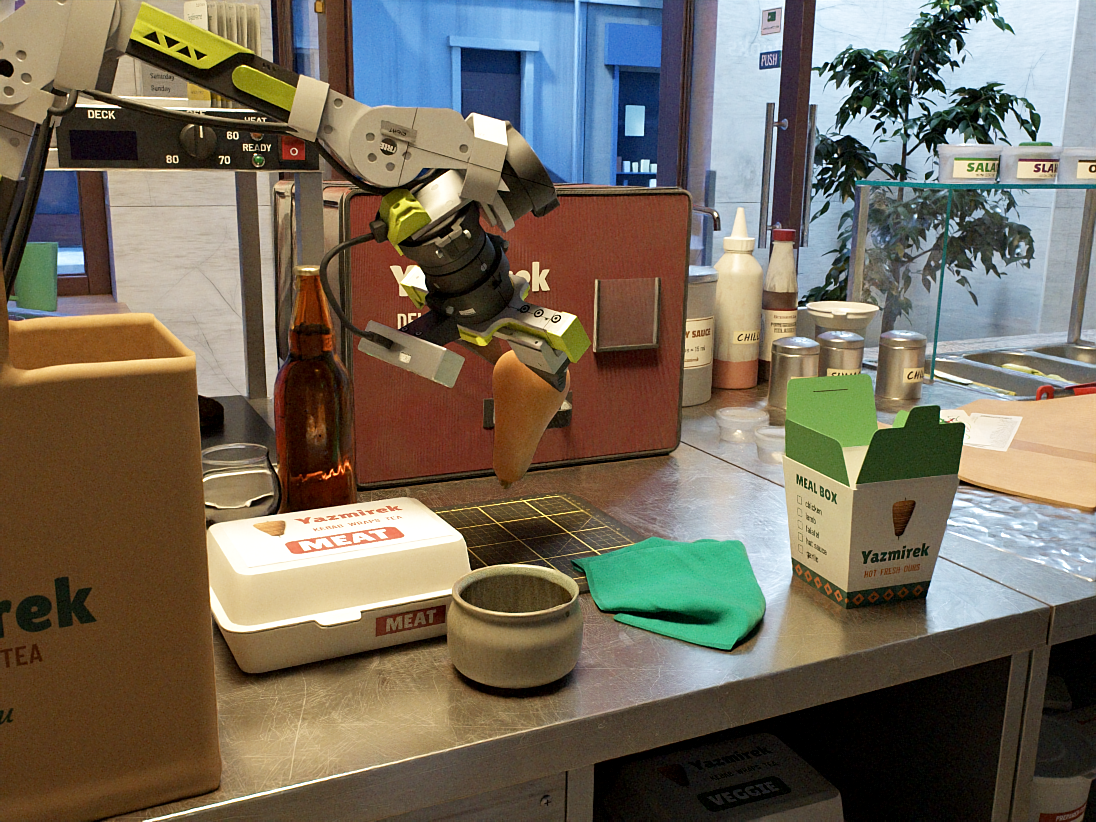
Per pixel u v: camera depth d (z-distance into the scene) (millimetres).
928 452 800
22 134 693
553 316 806
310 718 655
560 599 740
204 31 698
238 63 708
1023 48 3720
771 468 1200
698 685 704
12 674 517
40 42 679
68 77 682
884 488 799
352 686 695
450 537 759
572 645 694
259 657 702
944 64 3602
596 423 1195
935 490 817
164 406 523
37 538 509
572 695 688
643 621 796
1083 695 1366
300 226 985
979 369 1810
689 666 730
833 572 834
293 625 699
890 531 815
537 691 693
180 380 524
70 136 880
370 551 731
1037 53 3671
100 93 688
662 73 3777
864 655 758
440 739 634
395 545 741
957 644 799
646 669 725
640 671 722
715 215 1379
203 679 562
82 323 648
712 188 3659
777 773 925
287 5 2964
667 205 1174
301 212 980
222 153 934
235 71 708
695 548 872
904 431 783
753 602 801
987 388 1750
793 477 867
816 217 3583
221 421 1176
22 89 683
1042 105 3671
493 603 755
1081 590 870
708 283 1463
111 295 3045
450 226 767
